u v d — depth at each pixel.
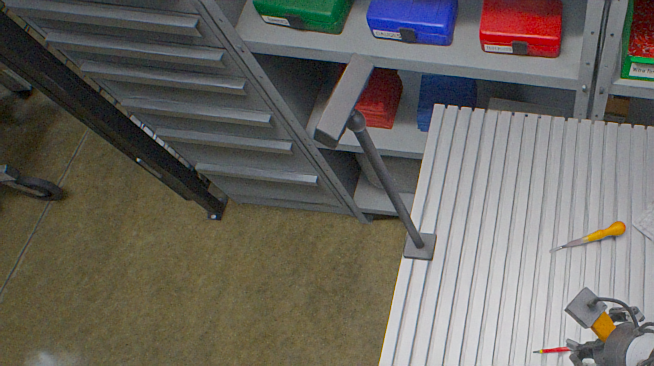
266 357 1.627
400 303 0.843
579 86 1.050
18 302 1.640
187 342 1.628
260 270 1.731
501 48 1.028
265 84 1.139
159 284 1.691
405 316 0.848
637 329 0.546
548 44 1.014
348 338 1.666
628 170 0.967
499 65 1.036
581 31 1.084
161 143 1.886
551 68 1.042
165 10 0.994
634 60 0.981
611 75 1.012
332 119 0.495
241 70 1.135
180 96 1.246
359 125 0.544
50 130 1.876
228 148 1.459
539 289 0.868
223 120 1.287
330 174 1.503
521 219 0.914
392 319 0.833
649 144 0.992
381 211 1.718
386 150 1.355
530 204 0.941
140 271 1.703
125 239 1.741
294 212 1.818
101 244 1.729
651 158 0.980
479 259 0.881
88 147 1.860
